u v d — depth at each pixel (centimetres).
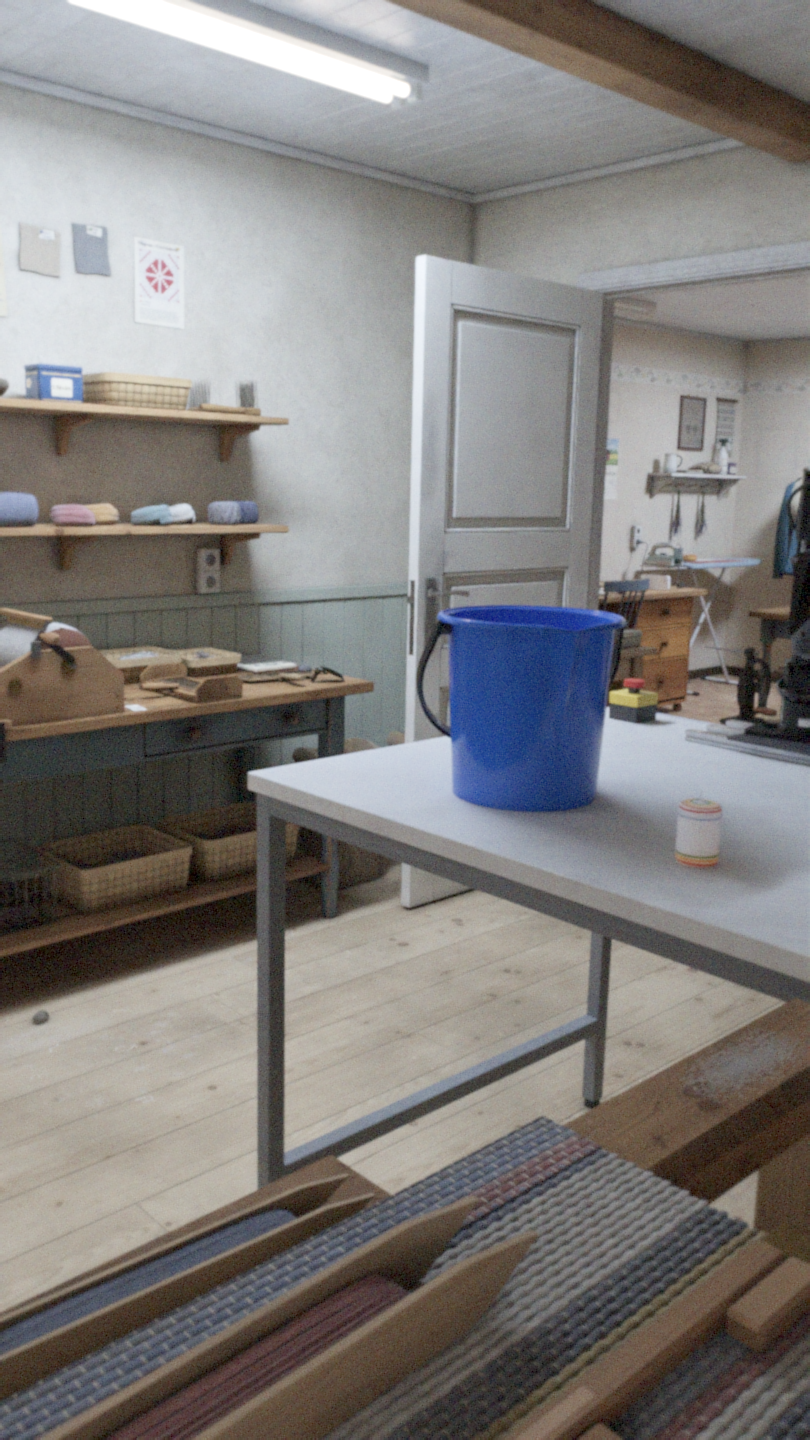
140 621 365.0
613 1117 84.8
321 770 186.5
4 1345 98.0
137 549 360.4
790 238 345.8
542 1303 64.4
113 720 294.7
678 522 803.4
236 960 334.8
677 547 751.7
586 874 139.2
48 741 292.5
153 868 327.5
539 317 374.7
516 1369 59.6
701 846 141.6
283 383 387.8
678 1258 68.5
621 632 175.1
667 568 812.1
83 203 331.7
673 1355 59.1
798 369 810.4
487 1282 62.7
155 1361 59.5
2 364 323.1
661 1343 59.4
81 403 322.8
